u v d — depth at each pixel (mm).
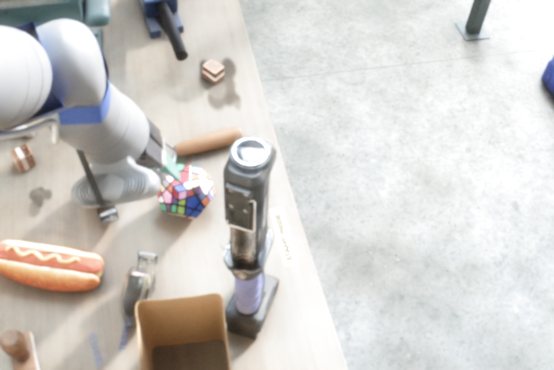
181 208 862
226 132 996
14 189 873
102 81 490
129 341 762
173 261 854
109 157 593
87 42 470
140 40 1139
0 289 765
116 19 1166
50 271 758
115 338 760
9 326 734
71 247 833
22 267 752
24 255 757
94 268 772
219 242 891
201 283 841
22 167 890
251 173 572
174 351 766
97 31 1123
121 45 1121
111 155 592
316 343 815
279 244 908
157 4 1143
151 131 670
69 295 784
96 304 785
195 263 860
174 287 828
